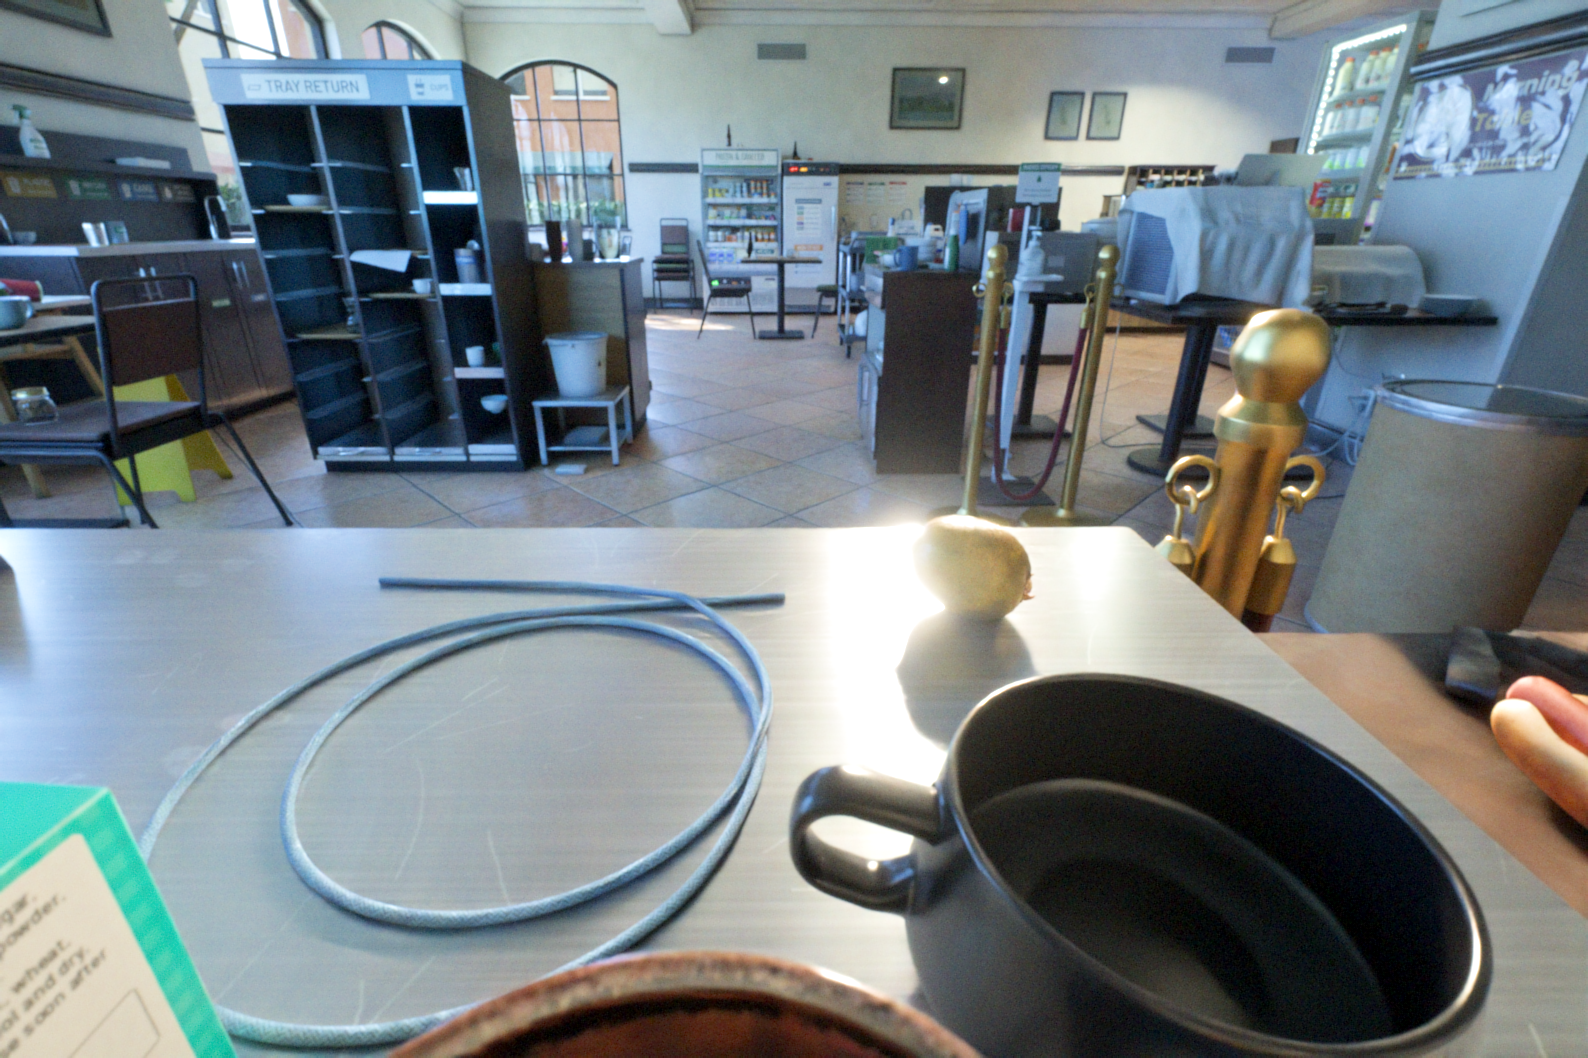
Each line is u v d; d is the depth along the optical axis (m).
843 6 7.603
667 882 0.190
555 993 0.071
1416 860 0.140
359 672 0.278
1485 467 1.540
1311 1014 0.149
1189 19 7.846
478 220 3.107
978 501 2.779
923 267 2.993
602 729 0.247
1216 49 7.989
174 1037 0.130
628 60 7.959
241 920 0.179
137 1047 0.123
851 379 4.980
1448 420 1.564
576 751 0.237
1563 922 0.180
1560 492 1.521
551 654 0.290
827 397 4.462
